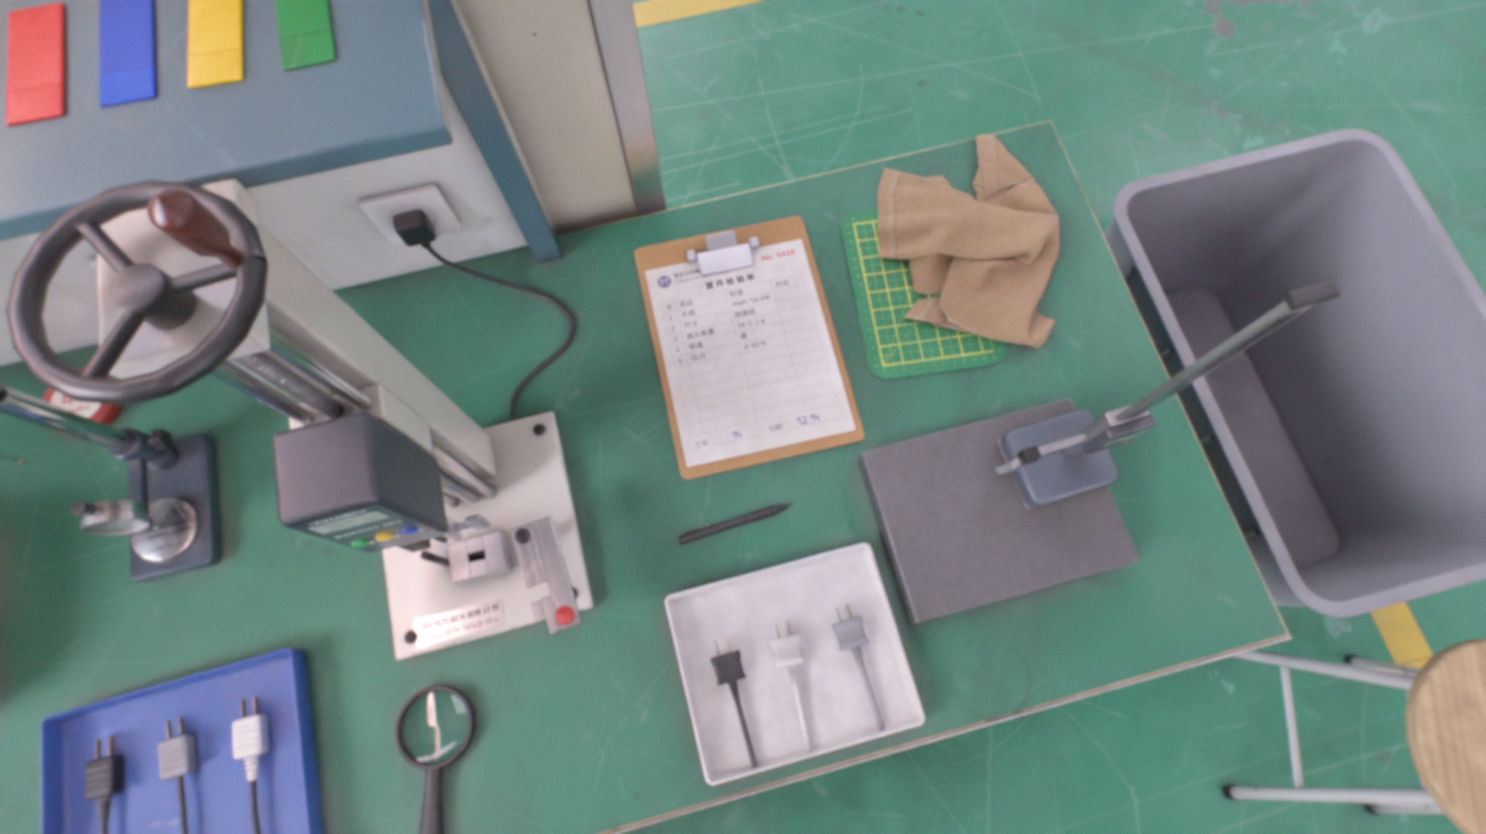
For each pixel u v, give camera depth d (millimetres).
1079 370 981
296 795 834
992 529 881
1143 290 1231
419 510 631
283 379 532
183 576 908
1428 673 1141
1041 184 1063
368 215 865
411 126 486
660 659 878
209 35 505
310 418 602
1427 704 1125
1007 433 884
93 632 889
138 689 871
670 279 1018
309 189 818
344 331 583
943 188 1048
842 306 1009
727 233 1021
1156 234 1404
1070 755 1567
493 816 831
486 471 894
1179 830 1527
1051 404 926
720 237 1021
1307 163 1309
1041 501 857
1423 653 1624
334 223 877
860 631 865
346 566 910
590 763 846
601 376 981
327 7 511
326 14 510
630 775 842
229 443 956
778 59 2087
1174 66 2075
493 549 876
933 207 1020
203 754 846
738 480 940
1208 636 884
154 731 854
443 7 639
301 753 822
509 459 930
